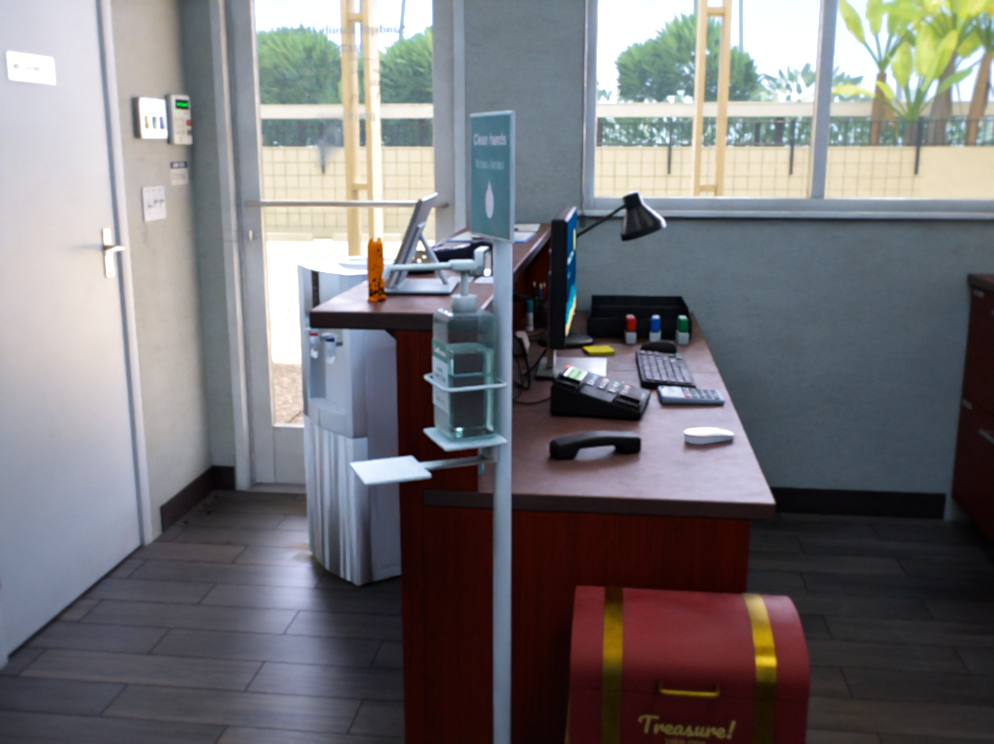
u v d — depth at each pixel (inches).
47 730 93.25
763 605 62.44
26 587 109.38
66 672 103.51
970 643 109.35
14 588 107.18
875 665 104.75
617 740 59.37
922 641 109.80
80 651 107.80
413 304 70.01
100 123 122.40
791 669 57.49
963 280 138.16
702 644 58.91
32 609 110.63
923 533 140.28
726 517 67.11
